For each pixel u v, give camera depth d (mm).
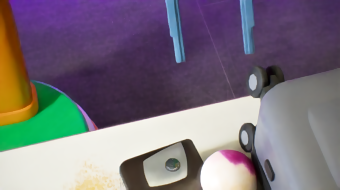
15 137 1618
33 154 1152
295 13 2065
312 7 2077
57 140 1166
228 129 1179
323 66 1960
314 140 911
